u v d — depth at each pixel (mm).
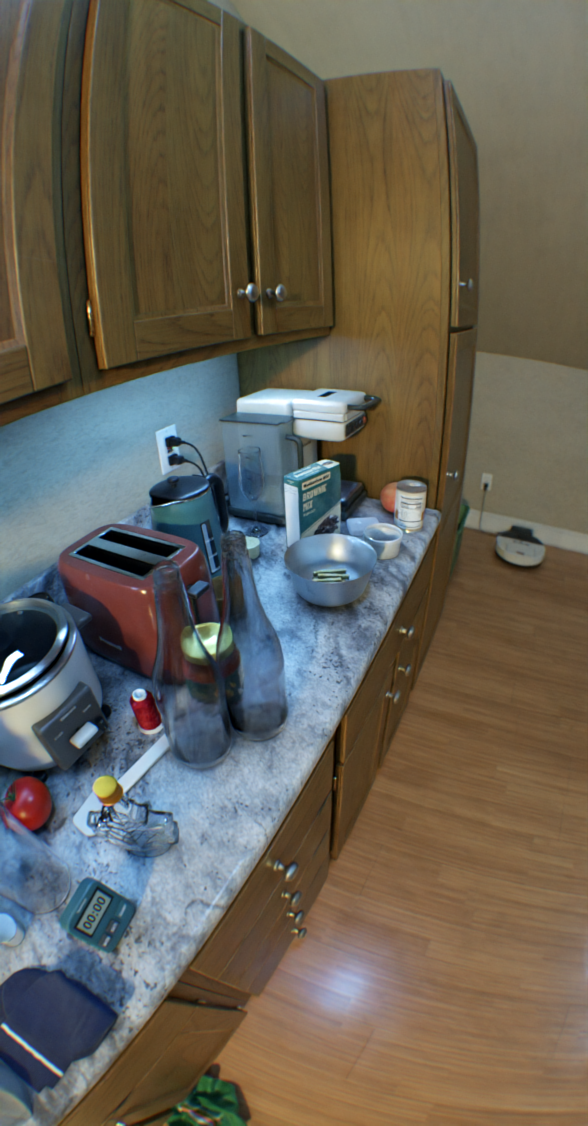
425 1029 715
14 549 750
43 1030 229
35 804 447
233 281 657
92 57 249
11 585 758
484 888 1075
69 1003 264
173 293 558
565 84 614
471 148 922
